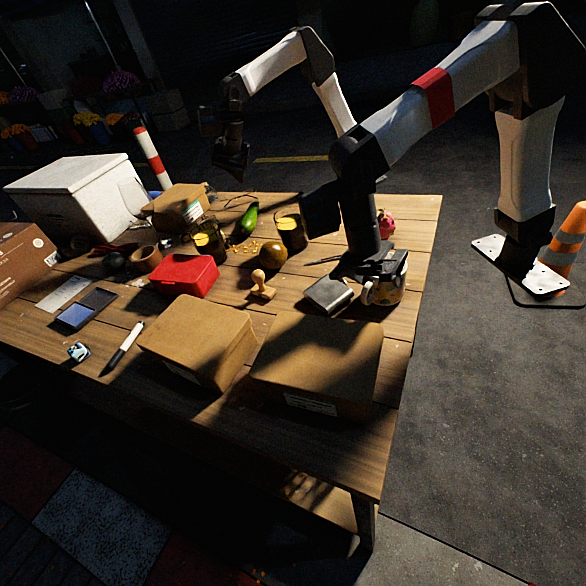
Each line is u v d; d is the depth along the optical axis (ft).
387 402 1.718
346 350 1.662
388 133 1.351
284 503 3.709
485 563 3.052
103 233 3.696
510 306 4.986
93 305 2.932
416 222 2.817
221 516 3.752
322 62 2.690
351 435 1.634
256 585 3.251
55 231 4.033
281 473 3.345
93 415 5.176
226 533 3.620
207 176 11.775
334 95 2.950
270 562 3.355
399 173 8.844
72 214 3.593
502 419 3.863
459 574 3.014
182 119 17.815
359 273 1.728
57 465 4.677
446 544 3.193
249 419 1.817
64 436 5.008
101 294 3.035
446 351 4.666
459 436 3.826
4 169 19.374
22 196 3.723
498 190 7.265
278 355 1.732
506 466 3.523
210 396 1.981
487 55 1.241
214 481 4.049
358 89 14.248
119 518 3.979
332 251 2.773
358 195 1.492
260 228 3.305
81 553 3.805
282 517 3.614
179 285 2.619
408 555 3.171
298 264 2.743
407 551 3.193
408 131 1.381
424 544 3.204
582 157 7.469
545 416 3.796
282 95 16.694
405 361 1.871
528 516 3.205
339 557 3.266
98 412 5.197
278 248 2.591
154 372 2.216
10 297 3.287
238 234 3.312
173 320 2.117
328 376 1.575
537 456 3.535
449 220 6.863
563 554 2.987
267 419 1.794
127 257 3.463
